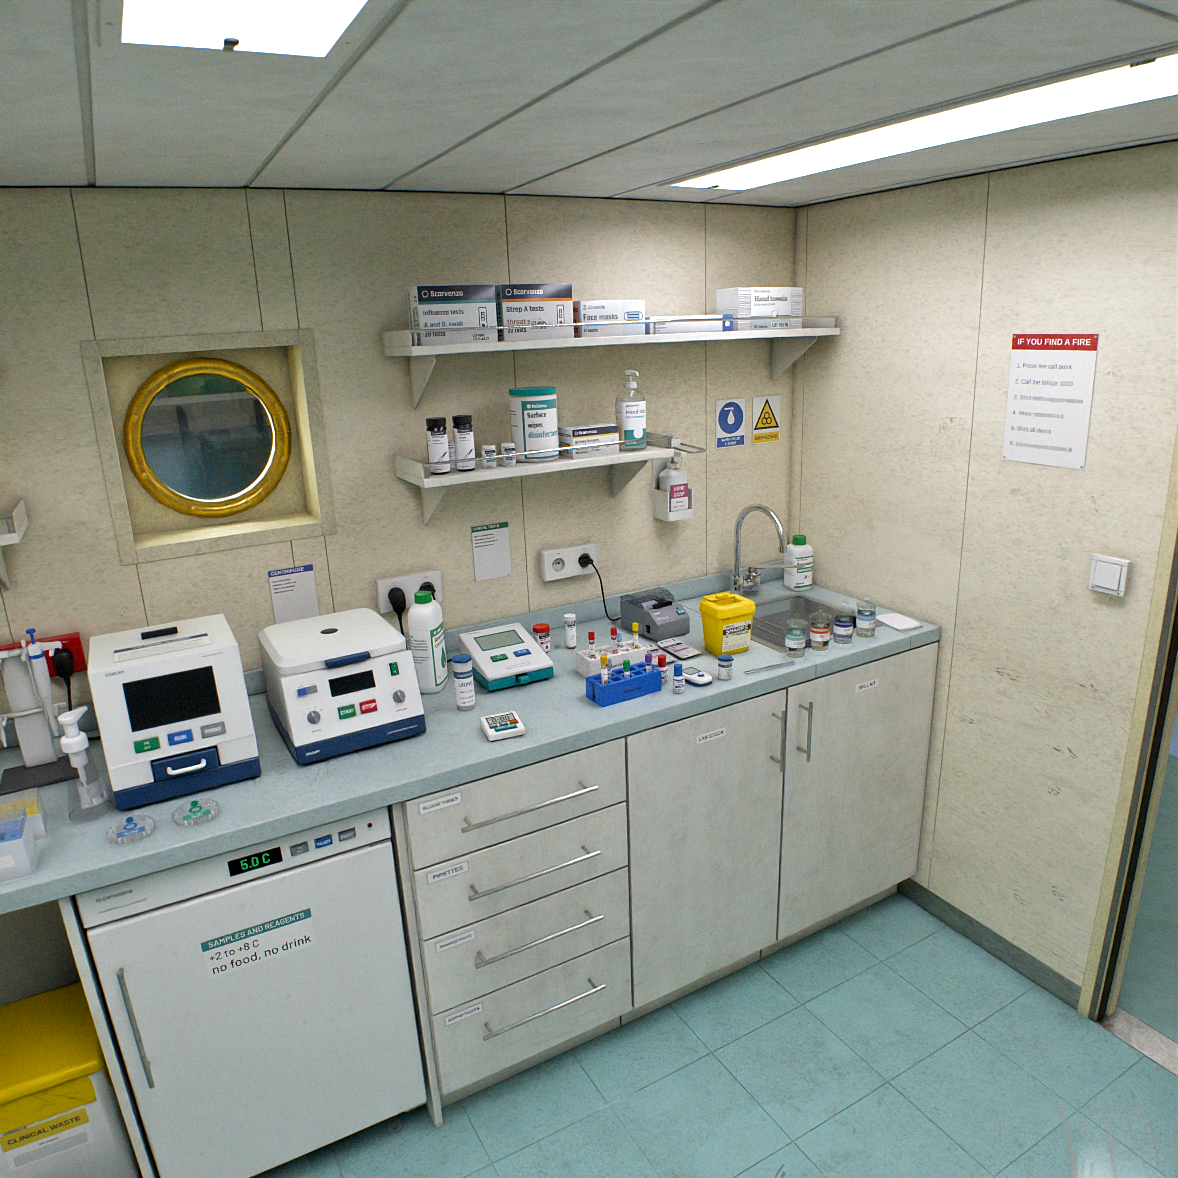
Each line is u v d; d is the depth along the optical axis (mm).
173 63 964
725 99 1260
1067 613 1959
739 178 1938
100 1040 1451
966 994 2181
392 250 1958
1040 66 1104
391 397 2039
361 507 2067
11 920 1829
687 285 2366
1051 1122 1797
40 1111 1533
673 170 1829
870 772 2290
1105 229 1722
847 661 2133
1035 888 2158
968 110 1335
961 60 1080
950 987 2208
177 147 1375
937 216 2071
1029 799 2133
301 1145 1711
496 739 1750
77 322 1686
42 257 1629
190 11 806
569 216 2149
